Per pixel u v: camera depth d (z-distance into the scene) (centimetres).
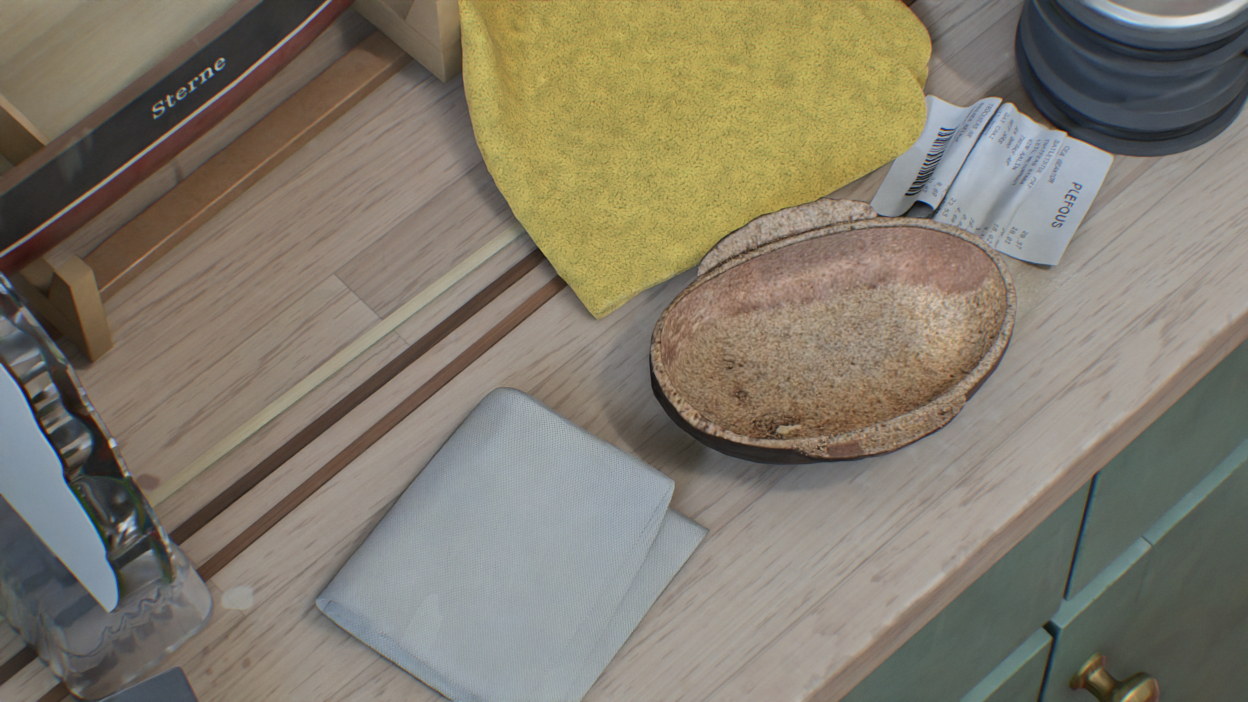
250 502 104.5
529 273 109.2
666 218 109.2
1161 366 106.9
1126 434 107.3
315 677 101.0
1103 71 110.0
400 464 105.2
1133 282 108.7
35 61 110.0
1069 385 106.6
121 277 108.5
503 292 108.8
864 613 102.0
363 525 104.0
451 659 100.6
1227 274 108.9
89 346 105.6
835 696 102.6
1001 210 109.0
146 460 105.4
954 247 106.5
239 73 104.6
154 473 105.1
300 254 109.8
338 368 107.1
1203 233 109.8
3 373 88.2
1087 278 108.9
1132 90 110.1
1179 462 119.2
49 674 101.2
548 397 106.5
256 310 108.6
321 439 105.8
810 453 101.5
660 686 100.7
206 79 102.8
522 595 101.7
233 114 113.0
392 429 105.9
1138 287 108.6
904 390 105.8
